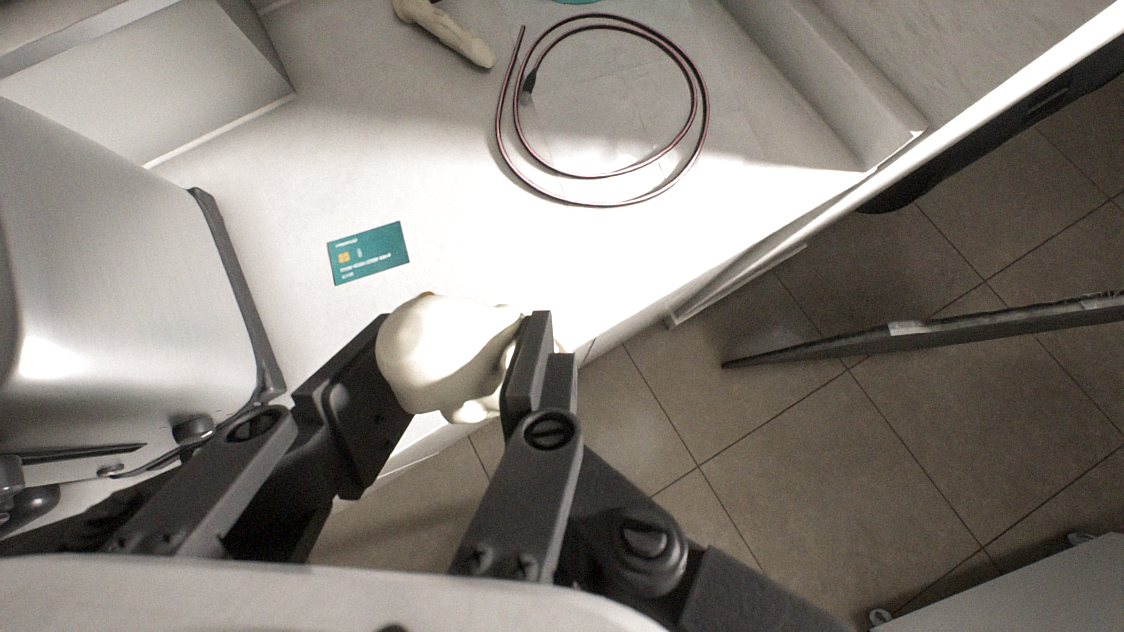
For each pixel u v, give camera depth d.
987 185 1.360
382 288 0.408
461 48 0.445
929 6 0.321
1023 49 0.287
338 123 0.459
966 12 0.304
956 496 1.130
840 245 1.324
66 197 0.264
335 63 0.480
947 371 1.215
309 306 0.406
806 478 1.154
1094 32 0.329
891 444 1.169
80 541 0.058
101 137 0.406
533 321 0.098
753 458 1.172
